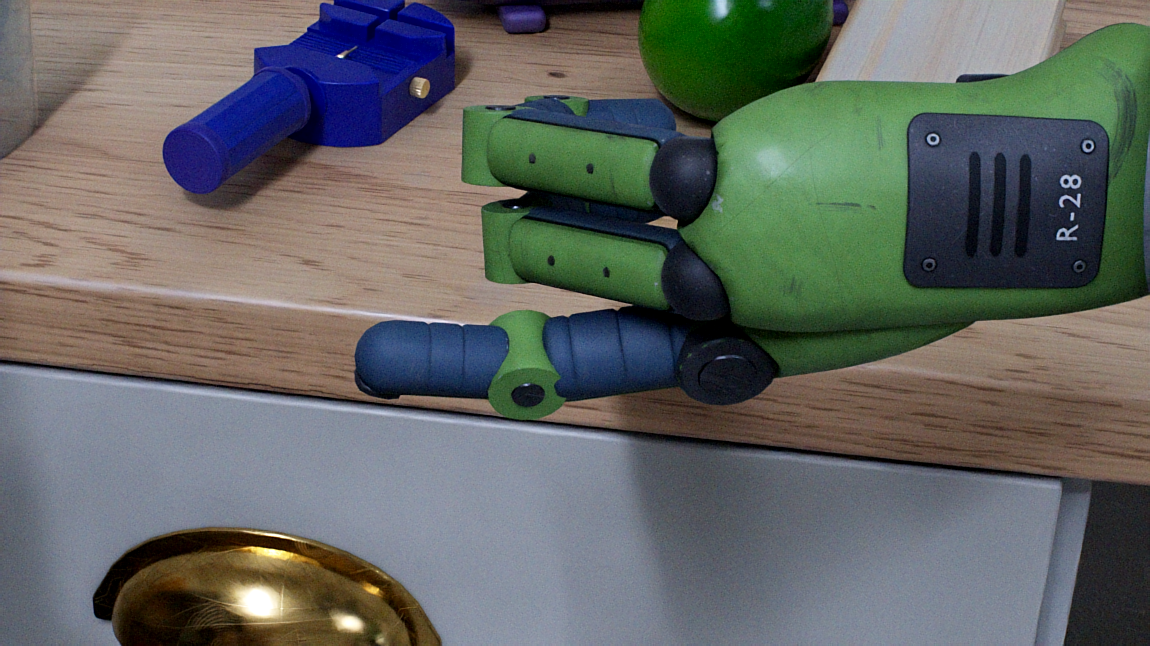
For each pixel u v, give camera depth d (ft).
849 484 2.297
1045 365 2.241
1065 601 2.411
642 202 1.715
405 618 2.435
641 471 2.322
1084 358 2.253
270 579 2.397
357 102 2.509
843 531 2.325
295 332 2.298
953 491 2.286
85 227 2.385
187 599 2.401
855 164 1.662
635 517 2.349
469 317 2.274
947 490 2.286
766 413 2.271
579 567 2.388
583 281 1.782
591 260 1.769
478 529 2.382
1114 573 4.441
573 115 1.801
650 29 2.533
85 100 2.605
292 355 2.311
